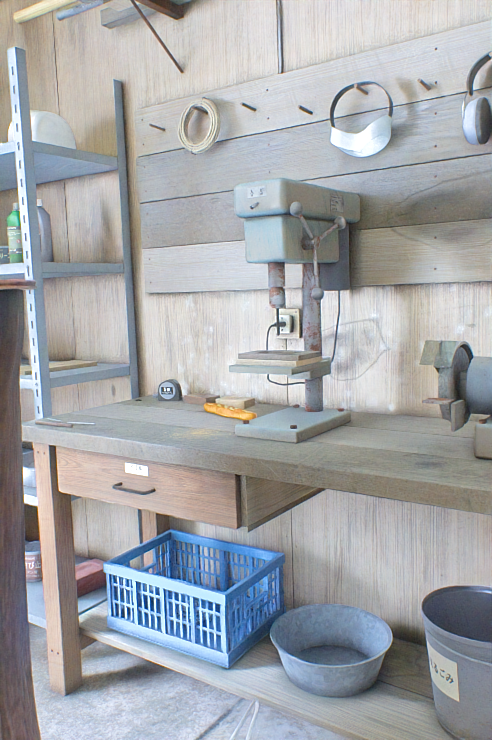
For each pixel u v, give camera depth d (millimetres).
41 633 2243
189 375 2154
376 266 1721
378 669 1594
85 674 1992
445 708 1407
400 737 1417
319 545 1946
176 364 2180
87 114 2276
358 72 1690
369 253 1728
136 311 2254
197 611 1902
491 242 1553
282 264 1504
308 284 1633
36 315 1922
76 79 2287
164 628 1785
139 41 2109
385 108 1666
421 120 1612
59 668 1884
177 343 2167
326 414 1632
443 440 1451
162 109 2064
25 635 1370
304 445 1447
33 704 1387
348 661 1698
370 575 1861
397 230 1678
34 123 2033
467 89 1495
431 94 1593
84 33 2240
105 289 2326
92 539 2522
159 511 1585
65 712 1817
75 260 2396
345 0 1708
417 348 1706
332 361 1815
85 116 2283
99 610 2026
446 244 1612
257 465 1355
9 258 2250
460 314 1633
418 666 1674
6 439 1210
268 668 1686
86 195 2325
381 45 1668
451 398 1312
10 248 2133
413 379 1721
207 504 1496
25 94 1866
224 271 2001
